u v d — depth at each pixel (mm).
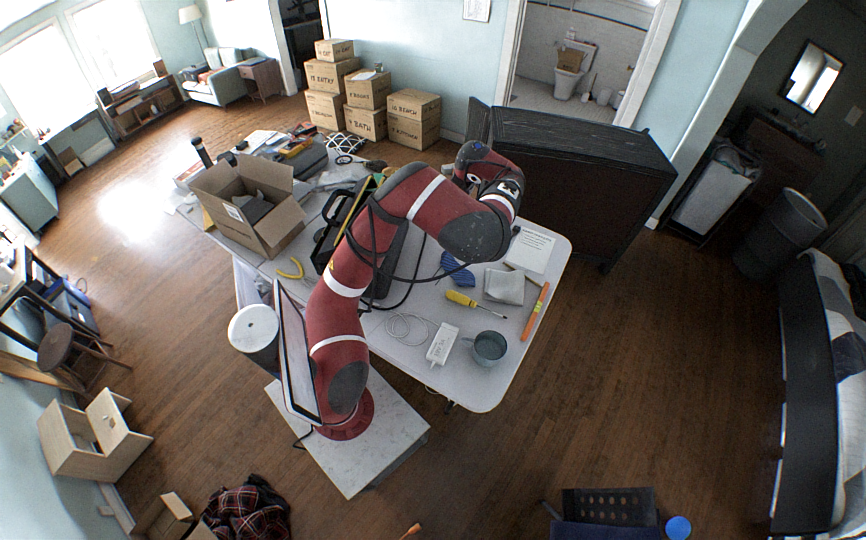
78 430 1055
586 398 1436
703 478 1112
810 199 2108
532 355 1591
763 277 1817
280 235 971
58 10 1790
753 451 1140
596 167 1315
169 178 2695
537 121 1447
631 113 1799
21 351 1077
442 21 2093
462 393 767
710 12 1053
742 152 1397
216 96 3363
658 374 1489
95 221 2339
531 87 4046
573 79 3432
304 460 1262
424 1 2027
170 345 1584
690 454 1200
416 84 2699
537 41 3793
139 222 2284
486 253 512
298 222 1020
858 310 993
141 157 3073
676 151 1727
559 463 1250
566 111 3545
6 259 1017
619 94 3538
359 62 2759
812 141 1783
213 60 3666
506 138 1315
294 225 1009
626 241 1647
